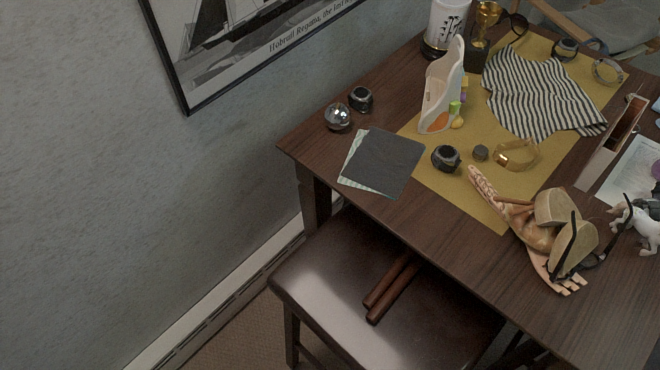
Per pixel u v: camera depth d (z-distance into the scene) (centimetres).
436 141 101.5
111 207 98.1
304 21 110.1
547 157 98.0
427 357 89.0
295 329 122.0
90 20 72.1
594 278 81.0
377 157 98.5
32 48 67.9
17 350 100.8
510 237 86.4
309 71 125.4
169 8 80.3
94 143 85.6
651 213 82.7
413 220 89.2
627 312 77.2
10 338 97.3
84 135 83.0
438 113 98.1
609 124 103.6
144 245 113.7
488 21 102.8
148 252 116.5
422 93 111.2
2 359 98.9
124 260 111.2
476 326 92.4
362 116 106.8
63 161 82.8
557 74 113.1
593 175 88.4
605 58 107.8
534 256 82.2
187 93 94.7
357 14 127.5
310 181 108.3
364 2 126.8
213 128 108.7
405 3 144.3
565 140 100.9
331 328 94.4
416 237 86.8
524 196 92.0
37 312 99.0
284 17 104.0
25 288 92.7
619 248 84.5
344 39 129.6
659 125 101.9
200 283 145.8
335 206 179.3
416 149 99.6
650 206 82.7
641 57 229.3
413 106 108.5
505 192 92.7
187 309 148.9
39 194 82.8
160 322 140.6
